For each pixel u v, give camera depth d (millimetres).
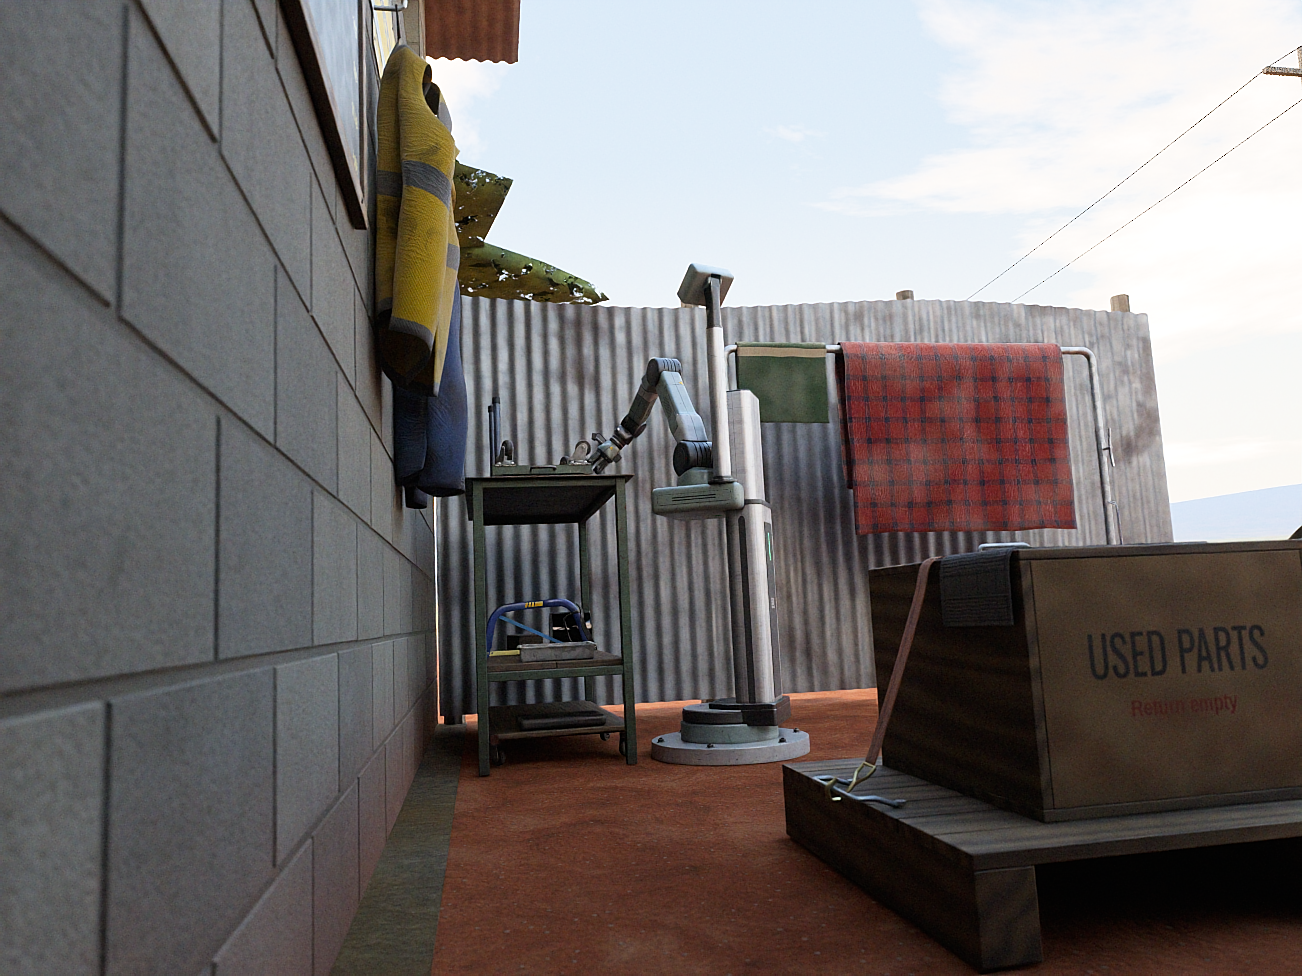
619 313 4233
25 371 404
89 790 460
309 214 1126
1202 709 1268
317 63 1083
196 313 657
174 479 599
